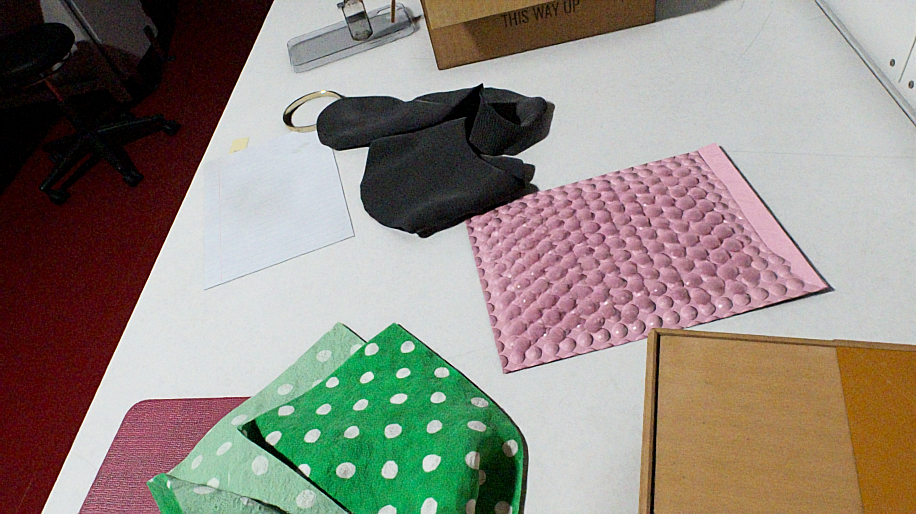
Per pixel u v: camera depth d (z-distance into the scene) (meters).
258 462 0.330
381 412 0.355
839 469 0.199
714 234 0.407
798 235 0.398
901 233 0.382
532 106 0.529
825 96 0.479
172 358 0.444
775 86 0.499
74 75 2.660
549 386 0.364
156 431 0.402
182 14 3.298
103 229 2.141
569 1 0.578
